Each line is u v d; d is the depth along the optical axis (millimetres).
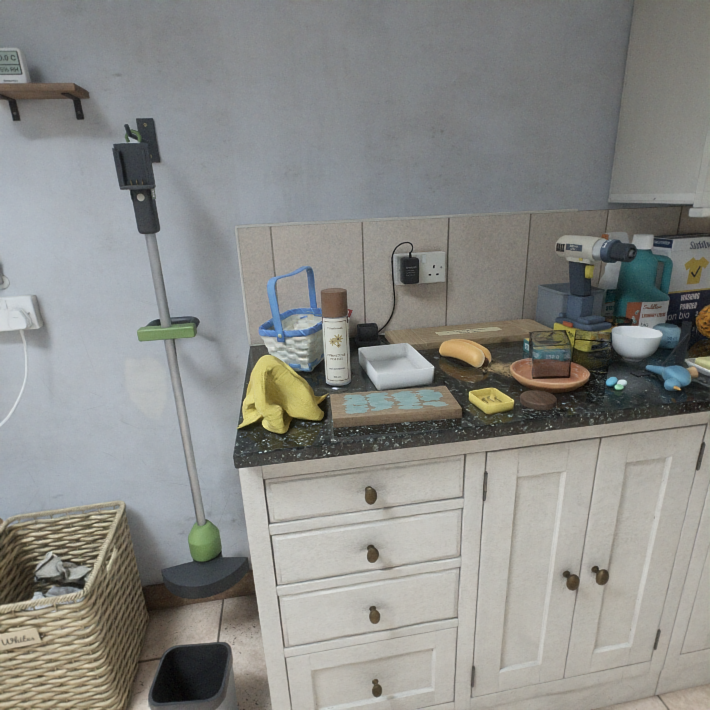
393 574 966
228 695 1131
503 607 1050
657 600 1130
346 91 1192
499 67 1232
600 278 1468
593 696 1216
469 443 894
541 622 1098
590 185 1376
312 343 1087
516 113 1277
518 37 1216
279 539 892
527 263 1413
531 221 1372
